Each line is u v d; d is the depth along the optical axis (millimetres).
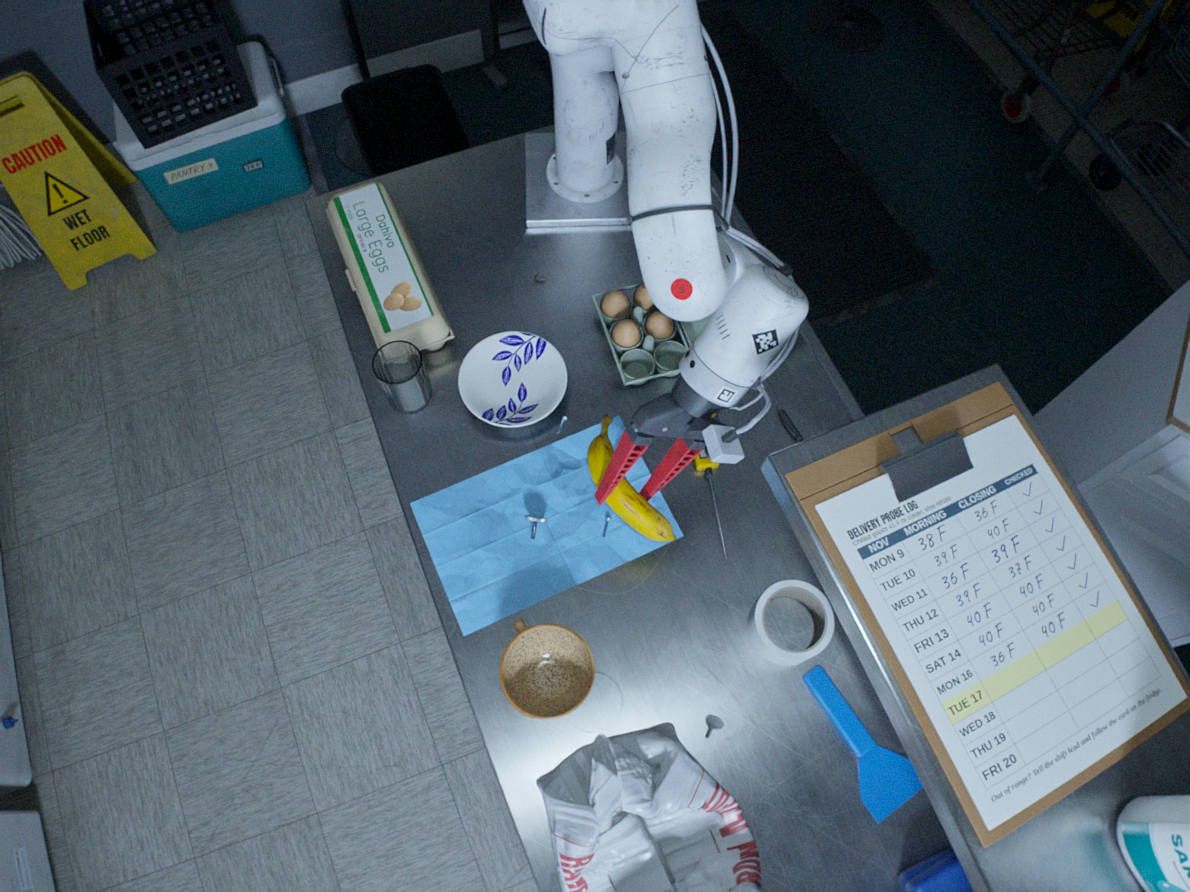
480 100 2511
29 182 1908
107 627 1791
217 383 2066
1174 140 2296
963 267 2282
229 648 1783
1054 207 2400
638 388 1079
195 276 2208
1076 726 538
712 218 645
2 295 2177
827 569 592
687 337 1072
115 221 2106
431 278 1146
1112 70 1976
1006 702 545
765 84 2568
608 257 1168
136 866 1576
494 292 1138
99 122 2183
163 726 1704
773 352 739
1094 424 974
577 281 1149
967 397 650
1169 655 561
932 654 559
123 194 2337
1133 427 851
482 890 1590
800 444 632
